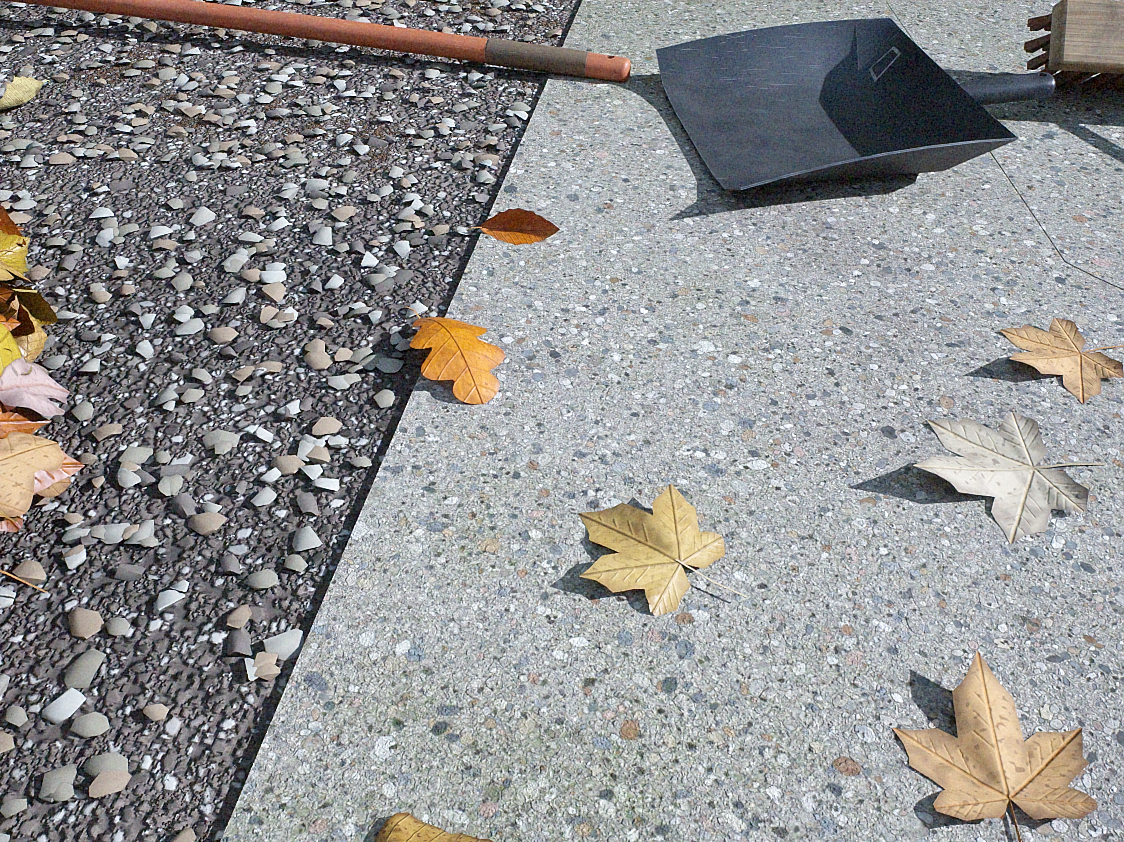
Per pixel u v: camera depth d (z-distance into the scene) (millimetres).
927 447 725
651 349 798
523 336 807
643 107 1098
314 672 581
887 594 629
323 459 704
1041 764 547
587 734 556
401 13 1287
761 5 1317
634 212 943
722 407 751
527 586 629
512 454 712
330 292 853
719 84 1113
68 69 1157
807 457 715
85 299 841
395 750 547
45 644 596
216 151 1020
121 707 567
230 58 1183
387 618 609
